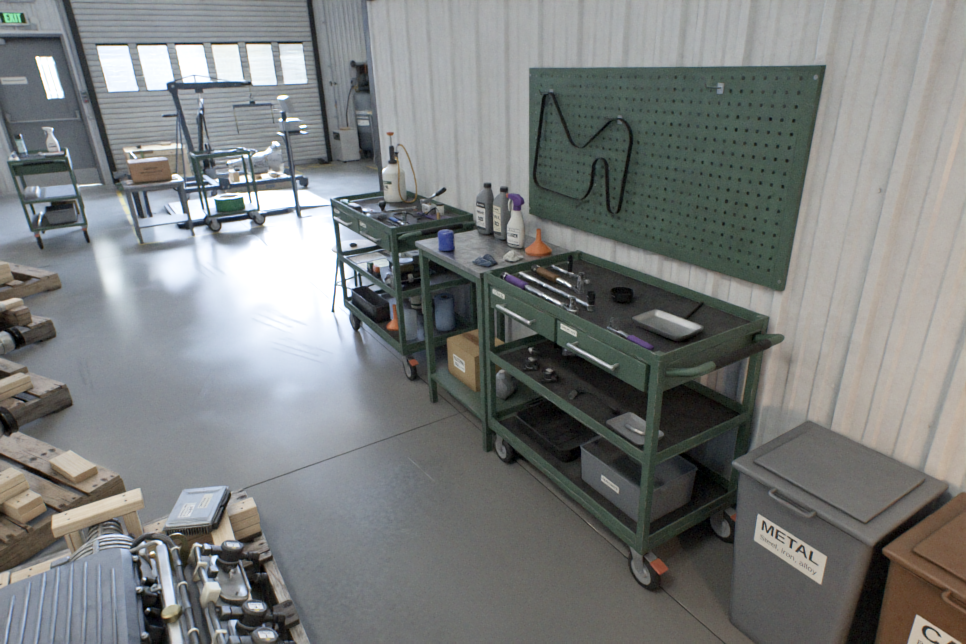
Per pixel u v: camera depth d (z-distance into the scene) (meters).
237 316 4.584
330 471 2.820
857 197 1.739
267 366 3.814
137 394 3.541
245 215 7.451
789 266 1.953
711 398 2.290
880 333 1.780
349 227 3.752
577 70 2.512
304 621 2.073
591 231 2.670
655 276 2.442
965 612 1.307
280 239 6.541
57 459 2.679
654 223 2.352
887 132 1.643
